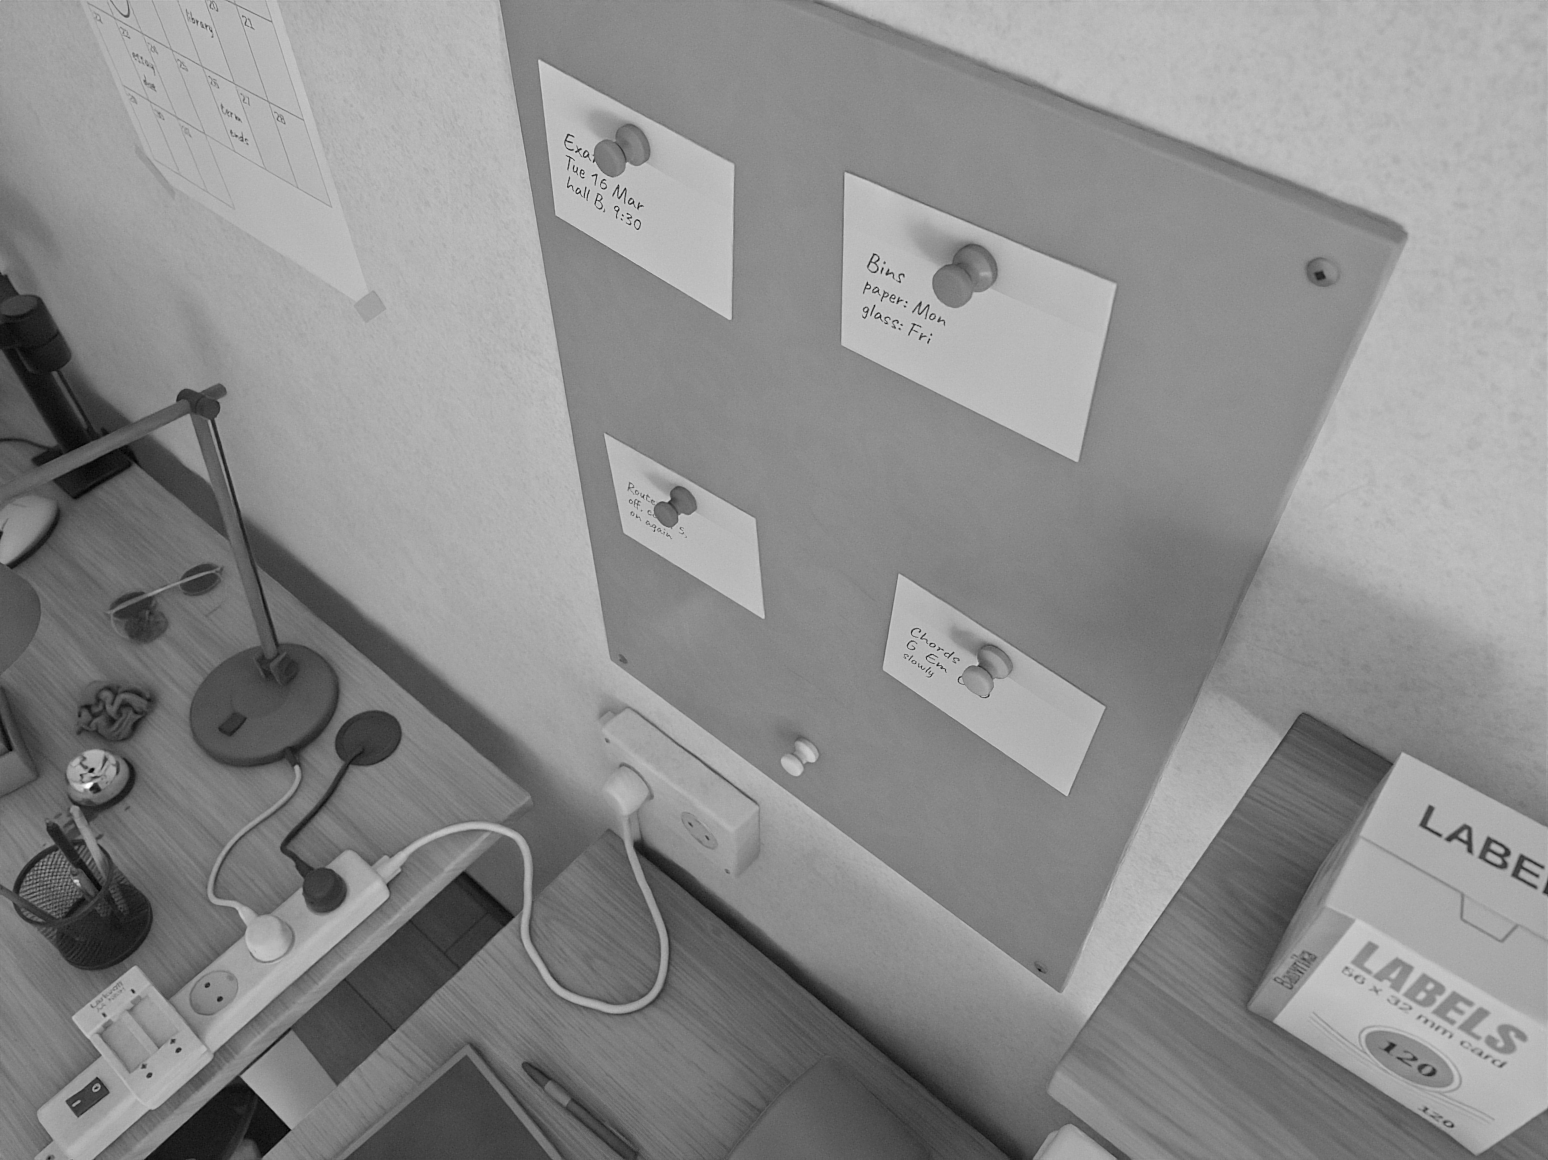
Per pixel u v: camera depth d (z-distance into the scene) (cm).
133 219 116.0
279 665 129.5
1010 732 66.8
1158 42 39.9
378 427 105.9
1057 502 54.0
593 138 60.2
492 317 80.7
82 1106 101.7
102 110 104.8
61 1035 109.8
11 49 110.7
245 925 116.5
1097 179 43.0
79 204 124.2
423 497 108.7
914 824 80.9
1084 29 41.3
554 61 58.9
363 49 71.8
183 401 107.4
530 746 131.7
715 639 84.3
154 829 123.0
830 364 58.7
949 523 59.8
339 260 91.0
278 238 96.0
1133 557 52.9
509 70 63.7
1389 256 37.8
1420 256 38.4
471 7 62.7
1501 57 33.7
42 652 137.1
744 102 52.2
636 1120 105.2
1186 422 46.7
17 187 135.1
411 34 67.7
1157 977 45.4
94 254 130.9
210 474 113.3
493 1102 105.5
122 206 115.9
